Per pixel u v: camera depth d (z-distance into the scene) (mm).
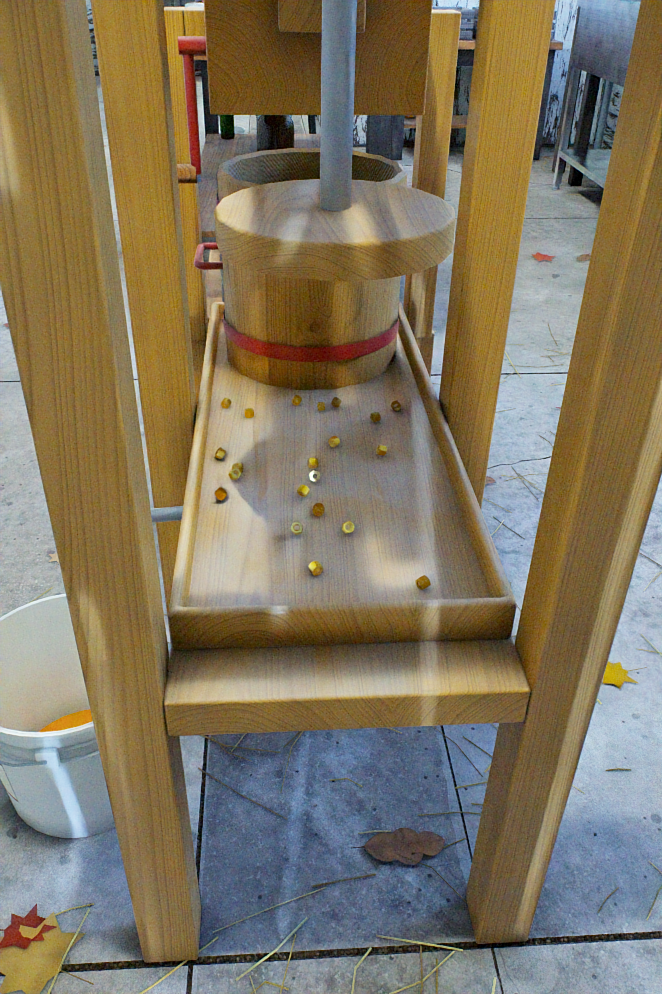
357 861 1169
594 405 633
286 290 1209
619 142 576
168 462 1181
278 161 1347
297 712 802
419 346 1603
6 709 1254
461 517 1010
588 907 1115
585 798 1258
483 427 1180
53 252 540
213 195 3141
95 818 1172
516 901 1018
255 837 1199
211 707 791
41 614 1255
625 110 565
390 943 1073
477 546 943
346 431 1185
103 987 1022
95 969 1043
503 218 1015
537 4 888
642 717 1392
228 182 1181
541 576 769
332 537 973
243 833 1203
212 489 1055
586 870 1160
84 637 730
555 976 1040
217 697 792
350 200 820
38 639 1271
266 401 1260
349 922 1095
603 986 1031
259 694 796
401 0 999
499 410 2308
